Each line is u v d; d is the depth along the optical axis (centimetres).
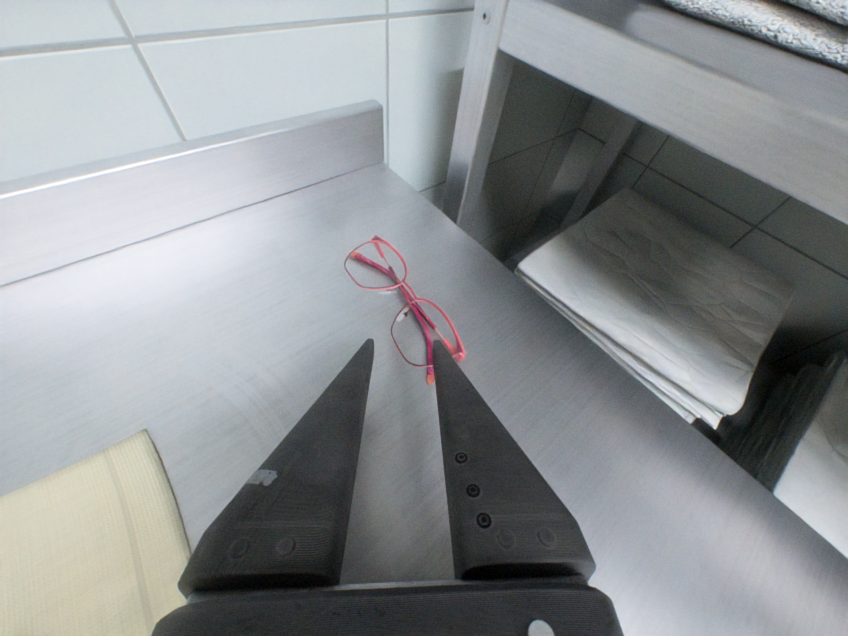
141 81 21.9
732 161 18.3
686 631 16.3
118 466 17.6
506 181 61.8
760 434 42.9
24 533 15.6
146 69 21.7
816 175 16.2
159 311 23.3
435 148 43.9
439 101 38.9
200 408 19.8
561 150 67.5
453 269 28.7
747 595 17.4
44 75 19.2
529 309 27.1
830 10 18.9
